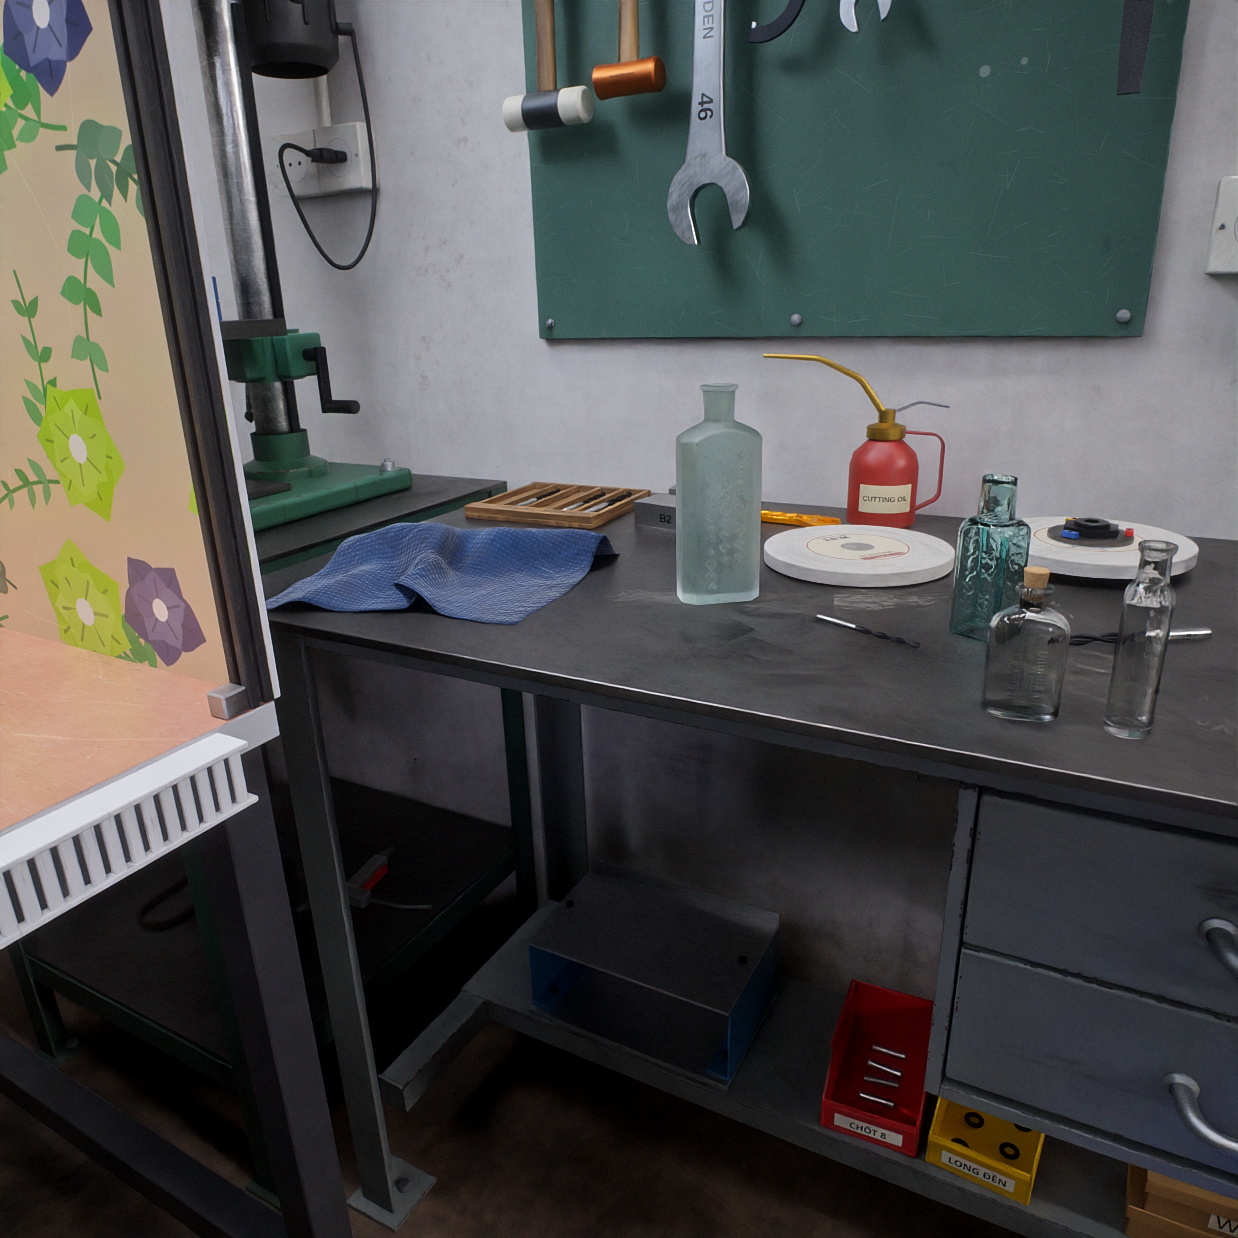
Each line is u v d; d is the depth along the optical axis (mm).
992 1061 637
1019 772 511
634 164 1098
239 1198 899
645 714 691
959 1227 1073
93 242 589
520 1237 1080
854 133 973
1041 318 943
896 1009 1123
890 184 972
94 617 728
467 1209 1116
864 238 1001
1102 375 946
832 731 559
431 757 1622
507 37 1141
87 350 627
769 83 997
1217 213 830
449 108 1210
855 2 894
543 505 1145
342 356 1433
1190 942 545
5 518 750
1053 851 569
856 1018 1154
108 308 602
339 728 1720
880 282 1007
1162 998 570
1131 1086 592
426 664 787
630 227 1125
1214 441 916
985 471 1031
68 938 1316
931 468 1059
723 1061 1102
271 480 1227
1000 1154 977
